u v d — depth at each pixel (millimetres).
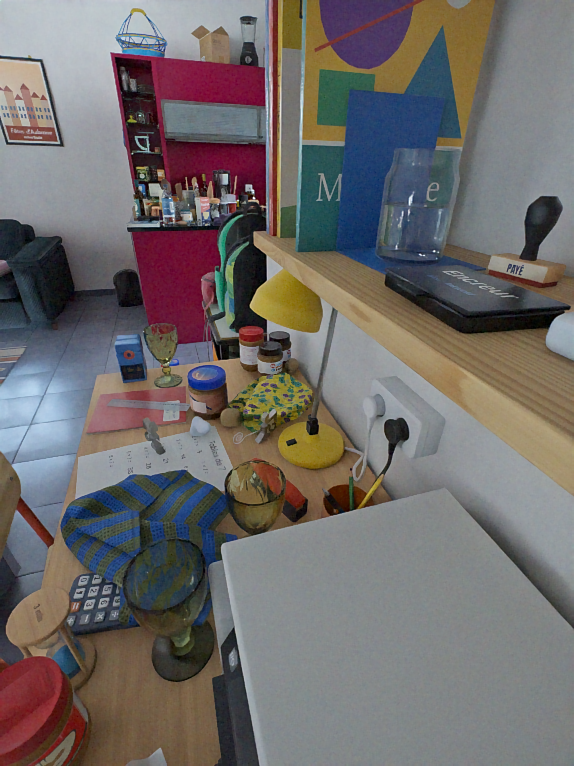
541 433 145
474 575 395
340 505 625
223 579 419
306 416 934
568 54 326
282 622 350
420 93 379
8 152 3331
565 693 307
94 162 3549
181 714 422
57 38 3074
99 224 3811
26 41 3030
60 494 1650
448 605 367
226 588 410
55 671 352
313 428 794
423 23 349
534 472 417
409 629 347
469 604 369
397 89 370
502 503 467
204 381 862
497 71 393
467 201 455
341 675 315
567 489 138
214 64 3179
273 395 947
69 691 357
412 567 402
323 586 381
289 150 456
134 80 3101
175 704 430
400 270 294
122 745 399
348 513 463
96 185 3643
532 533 431
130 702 431
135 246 2601
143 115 3469
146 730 410
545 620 357
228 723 378
